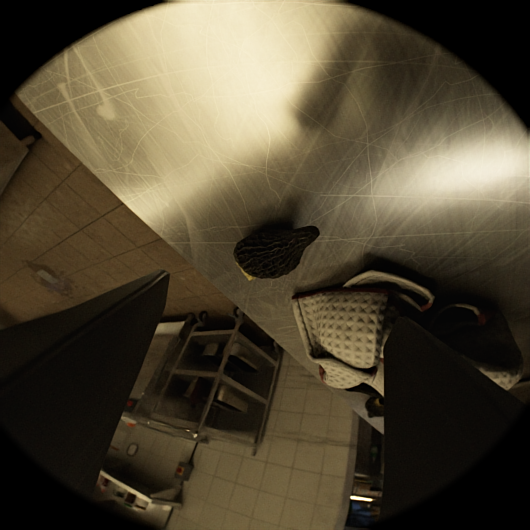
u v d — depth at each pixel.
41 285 2.744
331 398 1.847
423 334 0.059
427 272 0.159
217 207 0.159
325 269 0.180
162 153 0.138
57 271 2.342
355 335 0.157
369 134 0.107
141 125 0.127
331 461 1.535
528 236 0.121
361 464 1.797
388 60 0.083
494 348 0.155
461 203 0.119
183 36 0.091
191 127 0.123
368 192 0.128
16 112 1.077
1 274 2.864
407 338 0.063
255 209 0.153
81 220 1.641
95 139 0.139
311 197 0.138
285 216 0.152
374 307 0.156
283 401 2.015
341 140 0.112
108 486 1.947
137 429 2.519
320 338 0.177
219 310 2.150
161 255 1.733
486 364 0.135
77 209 1.563
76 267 2.175
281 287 0.208
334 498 1.359
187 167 0.141
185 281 1.919
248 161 0.131
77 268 2.184
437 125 0.096
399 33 0.074
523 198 0.107
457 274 0.154
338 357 0.166
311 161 0.123
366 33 0.078
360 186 0.127
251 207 0.153
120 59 0.102
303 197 0.140
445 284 0.163
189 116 0.119
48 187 1.463
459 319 0.180
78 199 1.488
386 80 0.089
